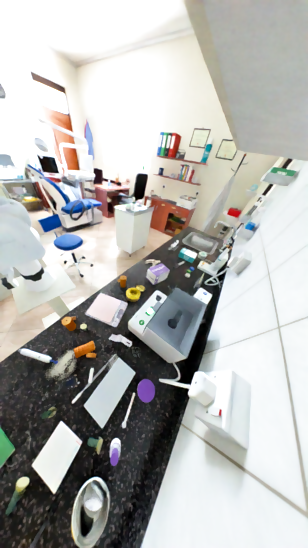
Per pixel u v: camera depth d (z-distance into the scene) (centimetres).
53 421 28.5
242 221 97.8
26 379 33.1
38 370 34.8
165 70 185.8
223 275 72.7
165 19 146.5
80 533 18.8
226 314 40.8
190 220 297.4
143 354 42.0
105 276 184.2
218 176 221.4
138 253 239.0
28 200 287.5
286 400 13.2
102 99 267.3
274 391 14.8
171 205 265.8
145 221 199.9
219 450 16.4
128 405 32.4
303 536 7.8
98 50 209.9
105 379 34.7
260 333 22.6
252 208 164.7
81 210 251.3
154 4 133.6
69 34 187.3
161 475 22.1
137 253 238.5
